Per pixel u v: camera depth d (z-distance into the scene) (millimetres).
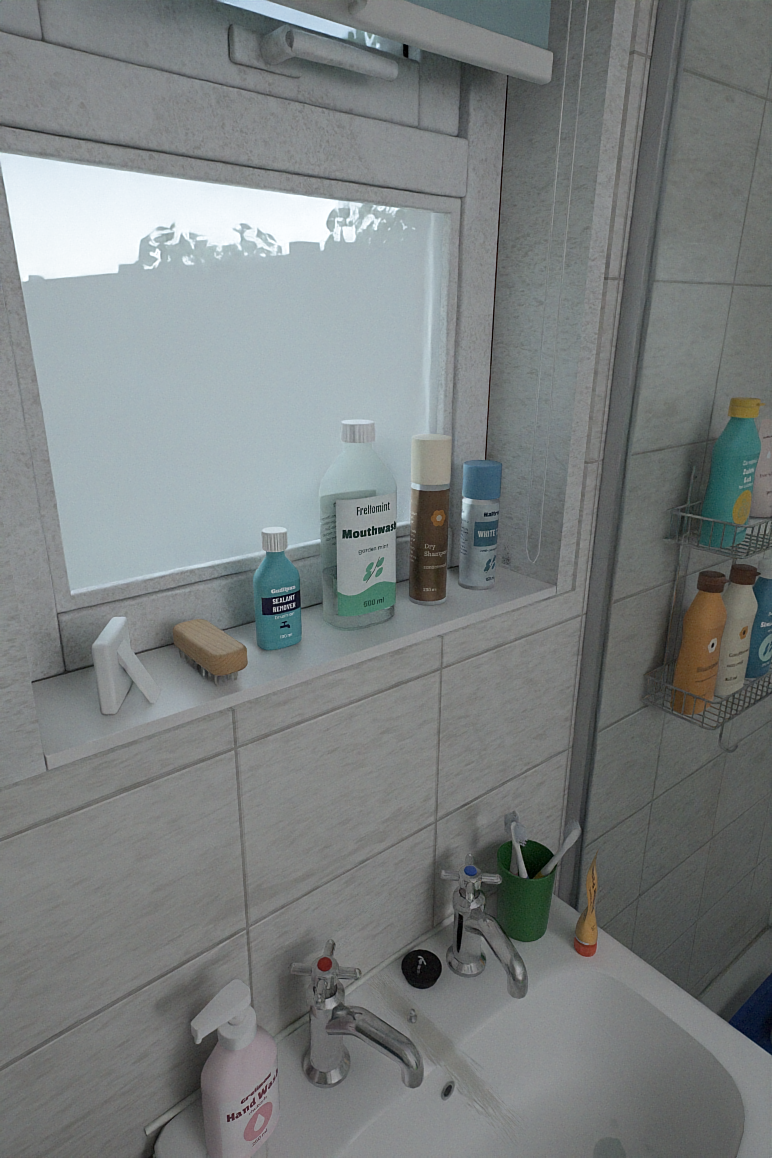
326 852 755
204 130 623
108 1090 657
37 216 582
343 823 759
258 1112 664
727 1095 756
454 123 795
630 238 797
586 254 778
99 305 626
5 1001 571
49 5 546
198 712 617
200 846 649
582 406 837
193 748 616
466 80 786
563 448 850
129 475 680
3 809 528
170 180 637
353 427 709
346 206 749
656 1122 817
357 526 725
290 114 666
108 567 691
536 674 912
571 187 776
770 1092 735
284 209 708
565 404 836
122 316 640
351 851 779
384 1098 722
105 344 637
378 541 745
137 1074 673
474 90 786
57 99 553
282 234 714
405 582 908
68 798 557
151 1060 679
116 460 669
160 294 656
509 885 875
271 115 655
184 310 673
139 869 615
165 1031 681
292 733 682
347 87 707
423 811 840
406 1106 735
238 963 717
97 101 569
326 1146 682
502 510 945
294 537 816
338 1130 695
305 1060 749
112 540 686
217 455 731
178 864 639
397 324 829
